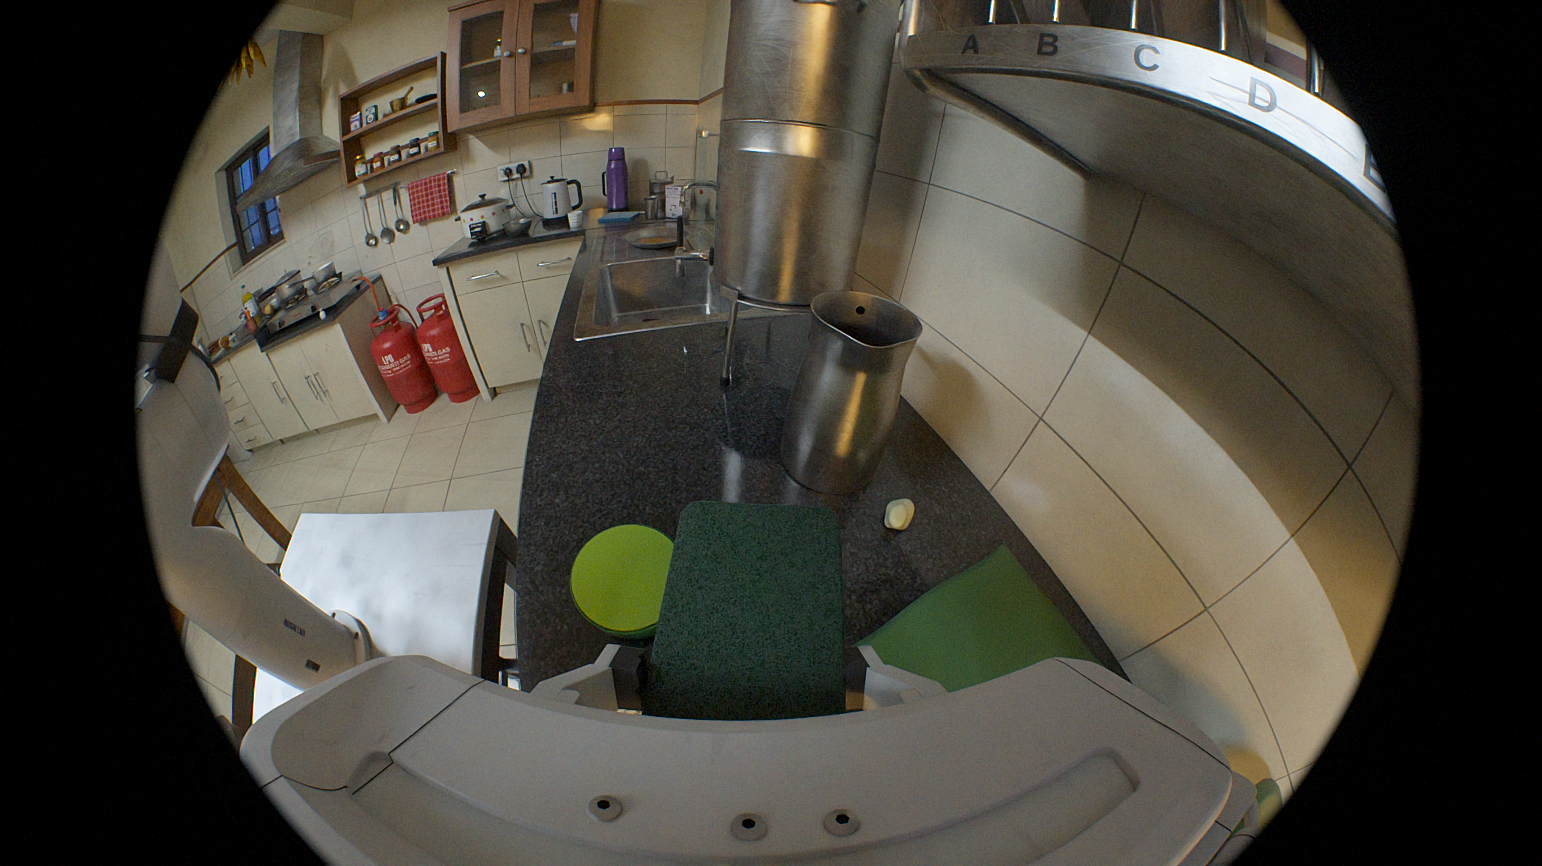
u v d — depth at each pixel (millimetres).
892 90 443
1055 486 353
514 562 343
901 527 391
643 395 540
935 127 399
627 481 414
